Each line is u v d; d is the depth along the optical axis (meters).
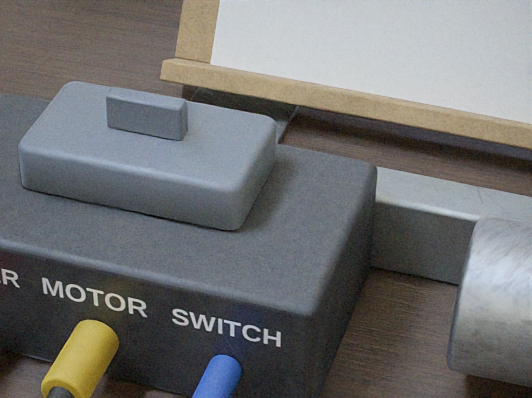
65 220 0.413
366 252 0.449
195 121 0.425
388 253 0.462
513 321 0.388
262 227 0.412
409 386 0.426
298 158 0.439
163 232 0.409
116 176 0.409
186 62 0.534
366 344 0.440
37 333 0.422
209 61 0.541
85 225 0.411
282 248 0.404
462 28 0.514
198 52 0.542
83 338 0.404
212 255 0.402
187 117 0.417
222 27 0.537
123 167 0.407
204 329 0.399
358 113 0.515
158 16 0.597
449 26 0.515
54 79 0.557
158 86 0.554
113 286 0.400
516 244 0.395
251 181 0.411
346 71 0.527
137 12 0.599
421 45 0.519
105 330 0.409
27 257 0.404
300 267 0.398
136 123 0.417
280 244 0.406
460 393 0.423
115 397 0.420
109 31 0.587
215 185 0.401
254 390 0.408
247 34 0.535
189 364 0.410
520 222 0.408
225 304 0.391
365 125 0.535
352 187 0.428
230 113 0.429
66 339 0.420
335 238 0.408
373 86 0.526
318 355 0.403
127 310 0.404
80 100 0.434
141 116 0.415
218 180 0.402
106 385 0.424
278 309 0.386
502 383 0.427
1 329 0.427
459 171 0.512
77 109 0.430
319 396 0.422
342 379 0.428
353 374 0.429
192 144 0.416
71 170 0.413
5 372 0.427
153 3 0.606
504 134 0.502
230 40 0.537
